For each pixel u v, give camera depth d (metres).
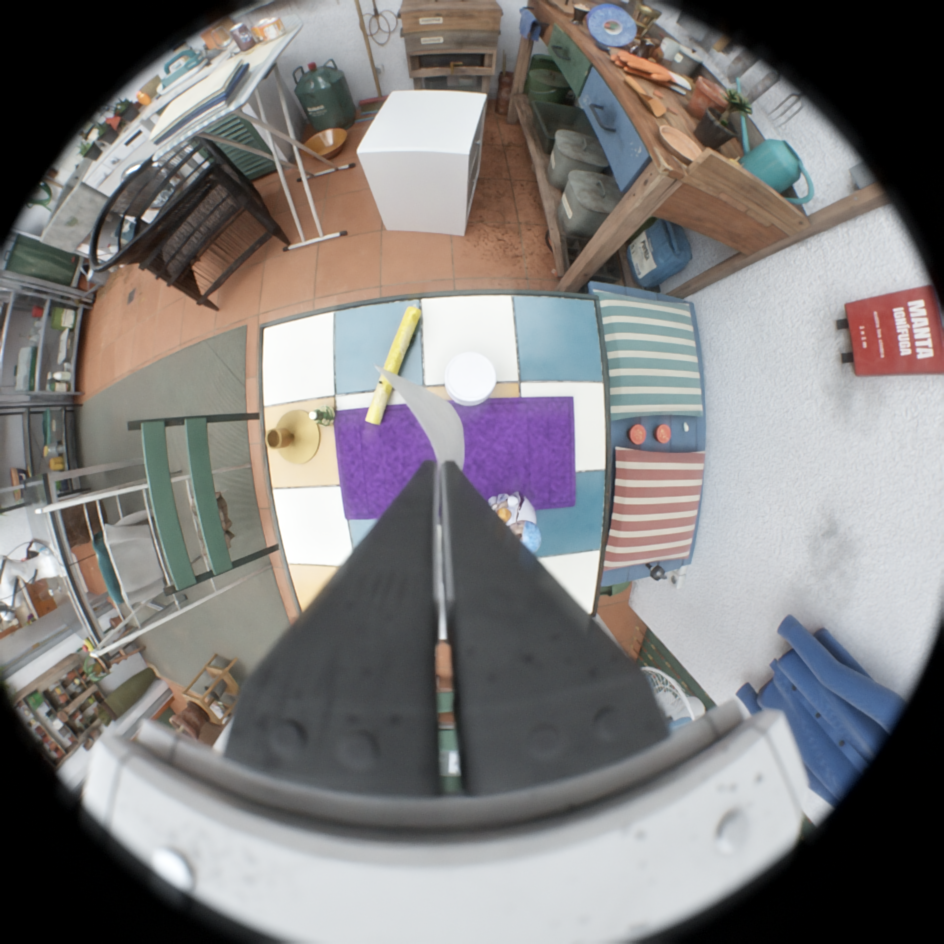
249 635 1.346
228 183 0.501
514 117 0.848
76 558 1.317
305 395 0.456
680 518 0.710
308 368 0.450
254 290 1.064
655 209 0.368
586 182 0.609
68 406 0.928
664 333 0.631
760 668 0.430
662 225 0.589
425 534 0.062
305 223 1.015
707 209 0.309
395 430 0.463
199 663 1.420
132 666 1.310
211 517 0.556
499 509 0.389
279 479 0.478
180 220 0.485
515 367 0.454
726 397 0.676
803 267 0.264
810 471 0.379
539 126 0.667
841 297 0.191
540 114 0.664
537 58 0.462
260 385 0.451
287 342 0.441
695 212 0.333
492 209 1.027
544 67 0.504
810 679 0.211
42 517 0.426
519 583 0.050
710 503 0.785
